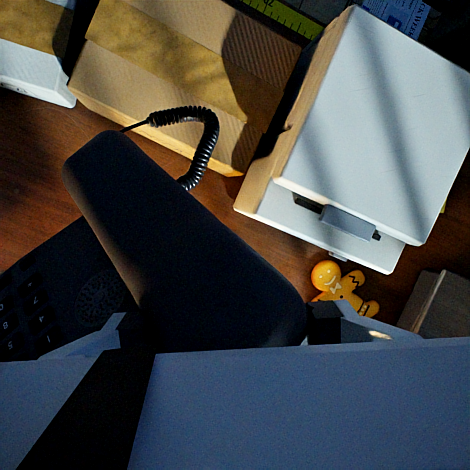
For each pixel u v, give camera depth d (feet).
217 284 0.395
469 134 1.238
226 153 1.294
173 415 0.219
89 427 0.173
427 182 1.238
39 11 1.196
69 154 1.516
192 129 1.264
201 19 1.219
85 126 1.511
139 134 1.550
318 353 0.272
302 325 0.393
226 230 0.463
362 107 1.165
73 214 1.552
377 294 1.839
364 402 0.218
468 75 1.208
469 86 1.214
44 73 1.225
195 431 0.206
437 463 0.175
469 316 1.704
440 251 1.863
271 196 1.258
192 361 0.273
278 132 1.399
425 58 1.176
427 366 0.248
